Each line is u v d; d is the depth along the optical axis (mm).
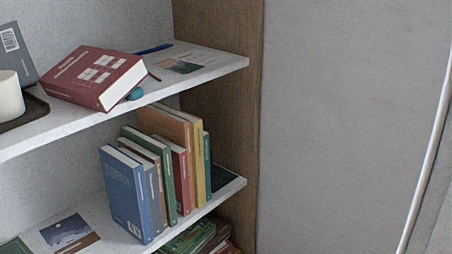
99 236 815
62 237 810
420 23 595
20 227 817
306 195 912
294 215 967
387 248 805
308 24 739
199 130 801
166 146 751
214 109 984
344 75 727
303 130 845
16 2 662
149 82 703
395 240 784
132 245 791
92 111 591
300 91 811
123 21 858
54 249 776
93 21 803
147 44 930
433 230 798
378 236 811
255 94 865
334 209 869
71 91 586
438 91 616
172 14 959
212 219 1110
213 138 1033
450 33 565
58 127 544
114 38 855
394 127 696
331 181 844
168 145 750
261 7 779
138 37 903
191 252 967
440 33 577
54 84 605
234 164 1012
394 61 650
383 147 727
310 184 890
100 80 584
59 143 834
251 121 907
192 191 864
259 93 875
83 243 795
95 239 806
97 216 873
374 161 751
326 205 881
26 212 820
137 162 718
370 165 761
